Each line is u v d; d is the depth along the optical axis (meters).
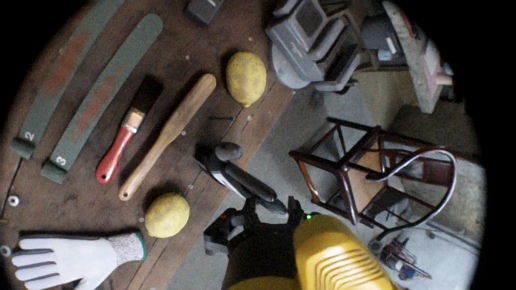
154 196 0.427
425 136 1.944
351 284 0.092
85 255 0.367
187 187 0.454
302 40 0.350
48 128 0.301
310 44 0.359
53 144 0.312
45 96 0.280
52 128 0.304
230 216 0.232
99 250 0.378
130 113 0.340
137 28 0.307
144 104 0.347
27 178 0.308
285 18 0.332
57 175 0.313
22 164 0.297
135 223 0.427
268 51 0.427
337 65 0.395
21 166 0.297
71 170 0.339
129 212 0.414
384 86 1.986
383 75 1.923
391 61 1.357
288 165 1.745
